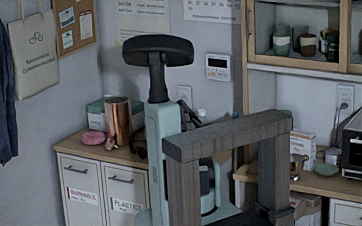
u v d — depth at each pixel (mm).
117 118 3126
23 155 3076
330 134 2997
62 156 3212
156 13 3250
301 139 2766
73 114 3355
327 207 2949
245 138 2226
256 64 2731
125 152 3111
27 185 3123
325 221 3121
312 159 2783
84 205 3243
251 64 2742
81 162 3165
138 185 3043
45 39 3010
